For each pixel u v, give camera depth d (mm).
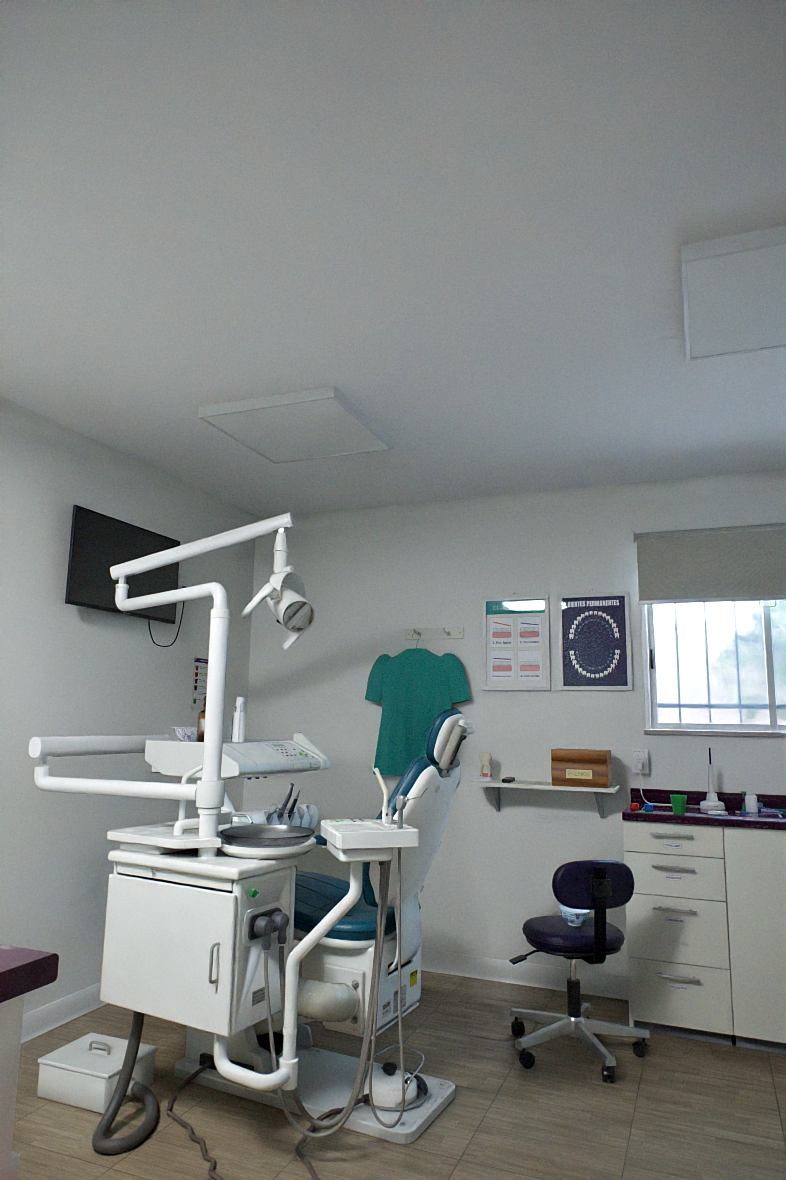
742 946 3124
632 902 3302
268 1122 2476
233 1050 2757
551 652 4037
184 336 2516
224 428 3198
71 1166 2216
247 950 2299
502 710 4085
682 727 3792
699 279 2069
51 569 3304
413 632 4329
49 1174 2175
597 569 4017
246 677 4674
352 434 3239
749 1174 2236
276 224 1937
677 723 3803
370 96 1534
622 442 3392
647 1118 2544
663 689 3859
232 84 1511
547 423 3192
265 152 1691
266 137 1647
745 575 3705
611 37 1392
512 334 2465
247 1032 2764
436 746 2701
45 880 3198
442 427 3256
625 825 3361
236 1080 2202
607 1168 2254
